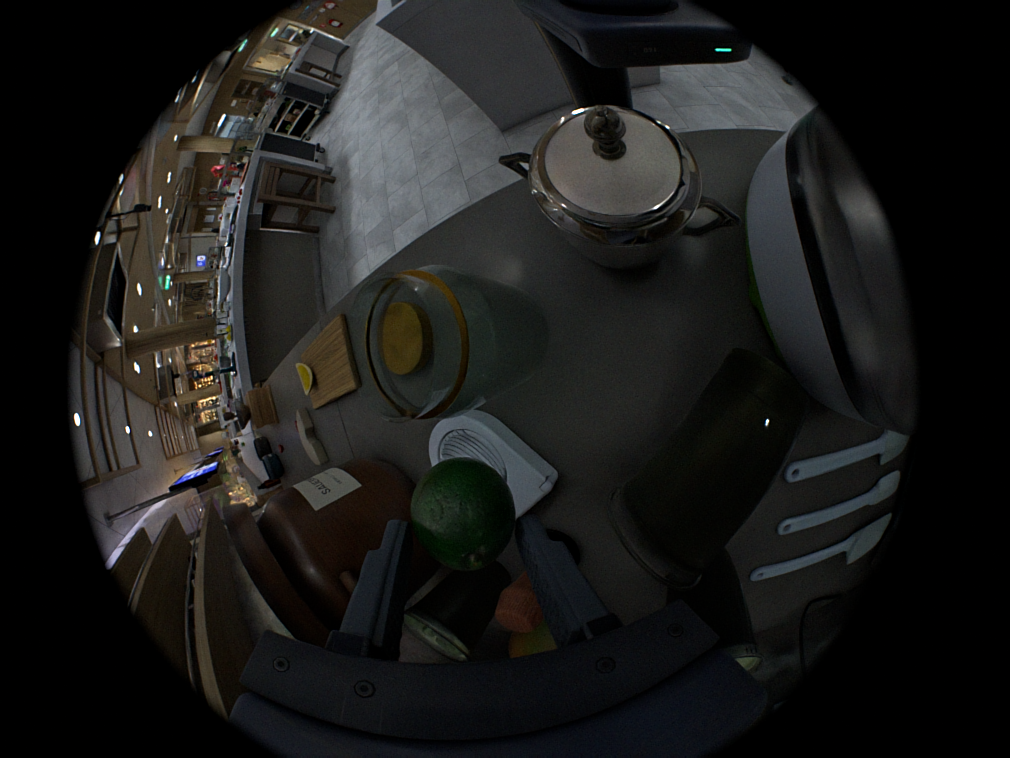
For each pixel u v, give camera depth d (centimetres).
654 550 10.3
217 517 64.2
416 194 129.5
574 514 21.8
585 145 7.9
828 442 8.5
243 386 111.0
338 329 32.0
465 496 10.1
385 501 25.7
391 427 31.6
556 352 19.9
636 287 16.0
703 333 14.2
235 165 186.9
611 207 8.8
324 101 150.6
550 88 65.6
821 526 8.1
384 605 5.8
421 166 123.7
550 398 20.9
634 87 57.1
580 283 17.9
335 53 133.9
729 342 13.3
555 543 9.5
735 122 38.6
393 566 7.8
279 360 155.9
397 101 120.0
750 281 10.8
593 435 19.7
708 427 10.5
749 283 11.5
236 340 108.2
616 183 8.0
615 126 5.5
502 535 10.0
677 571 9.3
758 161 7.4
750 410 8.6
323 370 36.4
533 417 22.0
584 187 8.9
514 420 22.9
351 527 21.1
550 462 22.0
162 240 146.8
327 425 42.0
